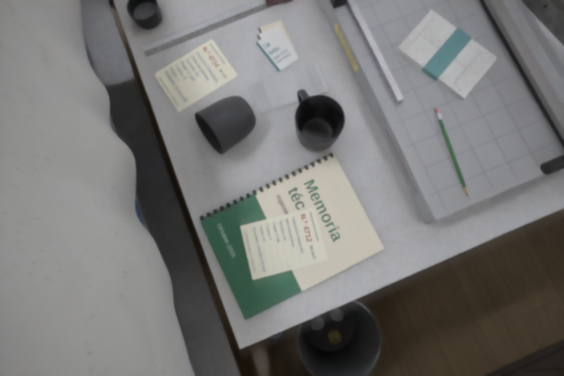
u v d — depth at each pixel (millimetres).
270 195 712
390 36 719
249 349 1512
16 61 490
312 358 1339
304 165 732
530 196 722
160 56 775
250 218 703
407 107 692
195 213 713
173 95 758
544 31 790
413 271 694
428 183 665
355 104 756
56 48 616
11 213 366
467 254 1588
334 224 703
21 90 453
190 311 1315
